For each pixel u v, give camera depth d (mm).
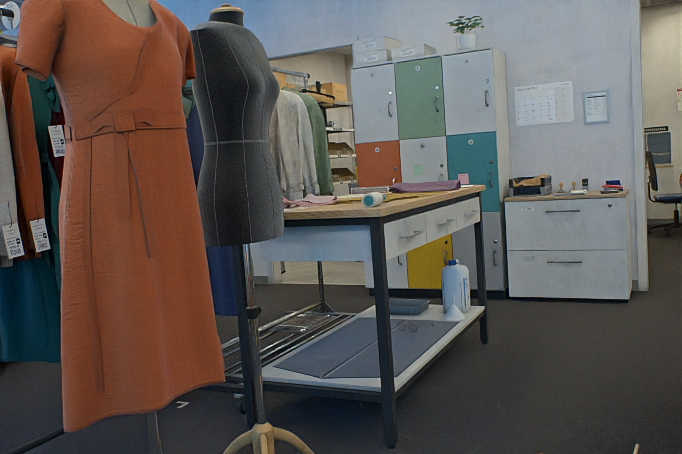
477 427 2543
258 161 2054
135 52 1510
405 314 3580
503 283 4714
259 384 2175
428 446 2405
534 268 4598
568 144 4837
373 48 5004
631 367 3106
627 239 4346
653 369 3056
